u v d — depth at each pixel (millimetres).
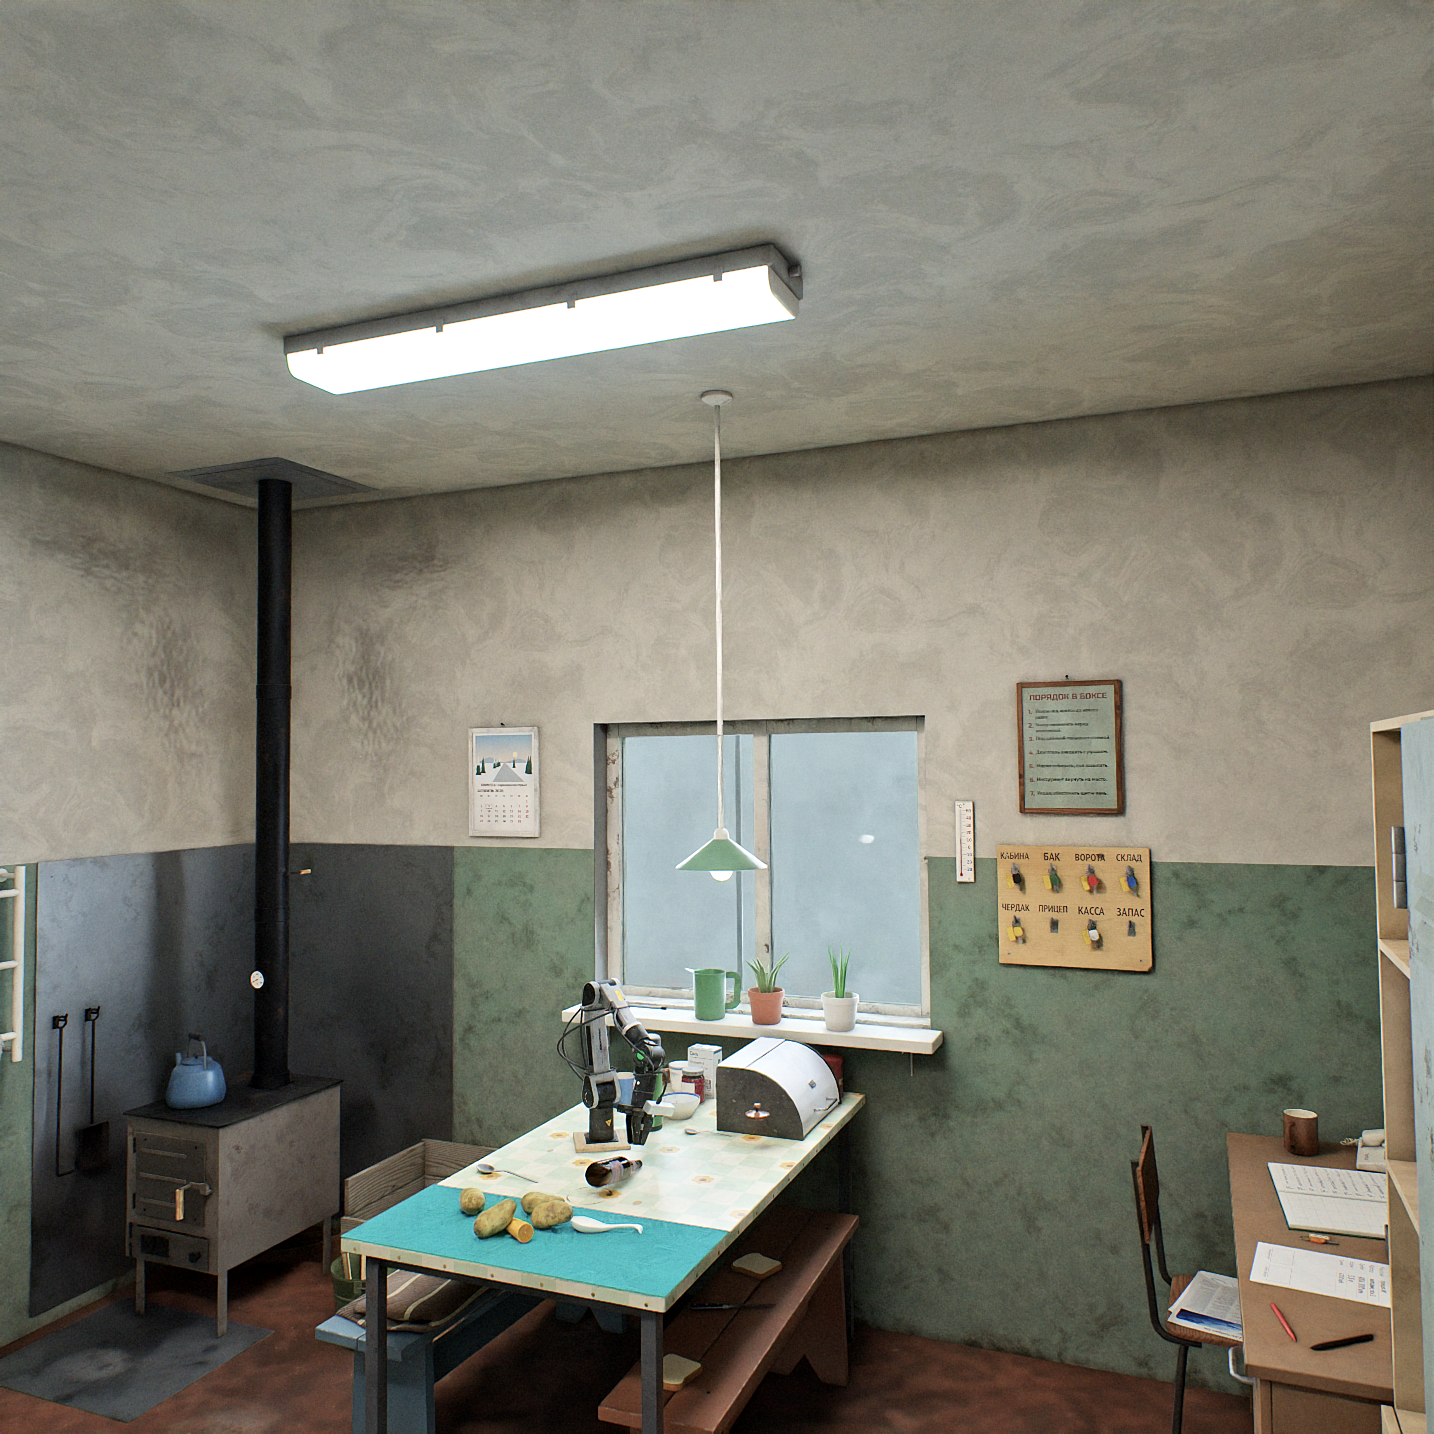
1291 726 3270
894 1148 3660
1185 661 3384
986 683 3604
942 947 3626
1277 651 3291
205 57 1699
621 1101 3508
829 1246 3251
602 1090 3184
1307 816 3246
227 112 1842
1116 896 3417
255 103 1818
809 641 3833
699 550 4000
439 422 3517
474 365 2751
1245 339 2884
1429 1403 1074
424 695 4423
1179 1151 3341
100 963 3951
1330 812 3224
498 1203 2590
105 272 2431
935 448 3694
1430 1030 1019
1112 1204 3405
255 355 2930
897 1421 3146
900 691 3708
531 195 2120
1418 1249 1874
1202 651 3367
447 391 3226
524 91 1793
